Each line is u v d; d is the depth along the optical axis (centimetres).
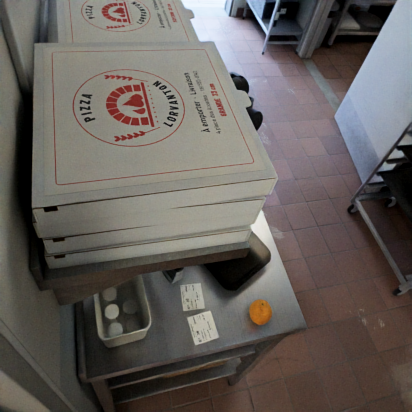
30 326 47.9
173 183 47.2
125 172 47.1
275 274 119.1
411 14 231.9
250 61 358.1
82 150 48.2
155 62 62.4
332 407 181.9
